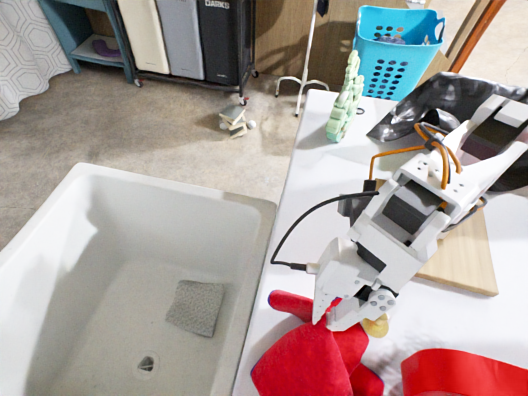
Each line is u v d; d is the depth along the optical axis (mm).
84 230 832
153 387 820
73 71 2559
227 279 990
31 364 748
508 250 538
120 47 2277
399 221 260
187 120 2250
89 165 809
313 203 586
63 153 2028
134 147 2076
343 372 357
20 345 712
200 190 769
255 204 748
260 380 395
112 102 2346
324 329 344
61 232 762
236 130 2139
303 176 625
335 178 624
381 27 2167
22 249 674
